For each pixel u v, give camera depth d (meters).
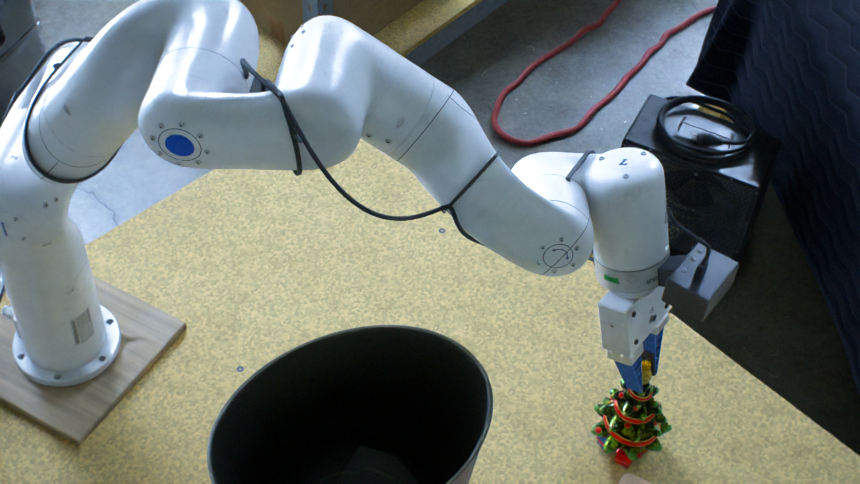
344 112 1.107
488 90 3.266
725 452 1.516
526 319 1.635
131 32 1.193
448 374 1.260
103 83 1.197
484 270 1.685
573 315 1.641
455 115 1.193
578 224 1.206
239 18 1.196
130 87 1.205
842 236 2.578
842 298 2.603
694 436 1.529
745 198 2.694
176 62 1.146
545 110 3.224
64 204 1.362
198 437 1.507
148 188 3.011
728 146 2.731
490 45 3.379
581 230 1.208
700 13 3.468
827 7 2.706
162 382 1.556
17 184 1.319
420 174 1.216
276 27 3.040
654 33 3.431
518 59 3.346
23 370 1.536
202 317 1.621
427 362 1.266
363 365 1.278
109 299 1.621
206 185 1.768
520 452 1.507
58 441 1.498
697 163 2.694
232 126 1.113
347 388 1.297
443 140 1.189
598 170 1.254
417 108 1.176
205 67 1.142
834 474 1.501
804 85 2.689
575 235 1.206
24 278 1.408
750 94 2.955
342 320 1.625
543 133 3.171
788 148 2.805
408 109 1.173
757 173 2.682
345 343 1.249
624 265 1.286
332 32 1.149
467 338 1.613
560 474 1.490
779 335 2.788
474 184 1.183
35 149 1.271
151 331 1.591
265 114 1.103
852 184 2.516
